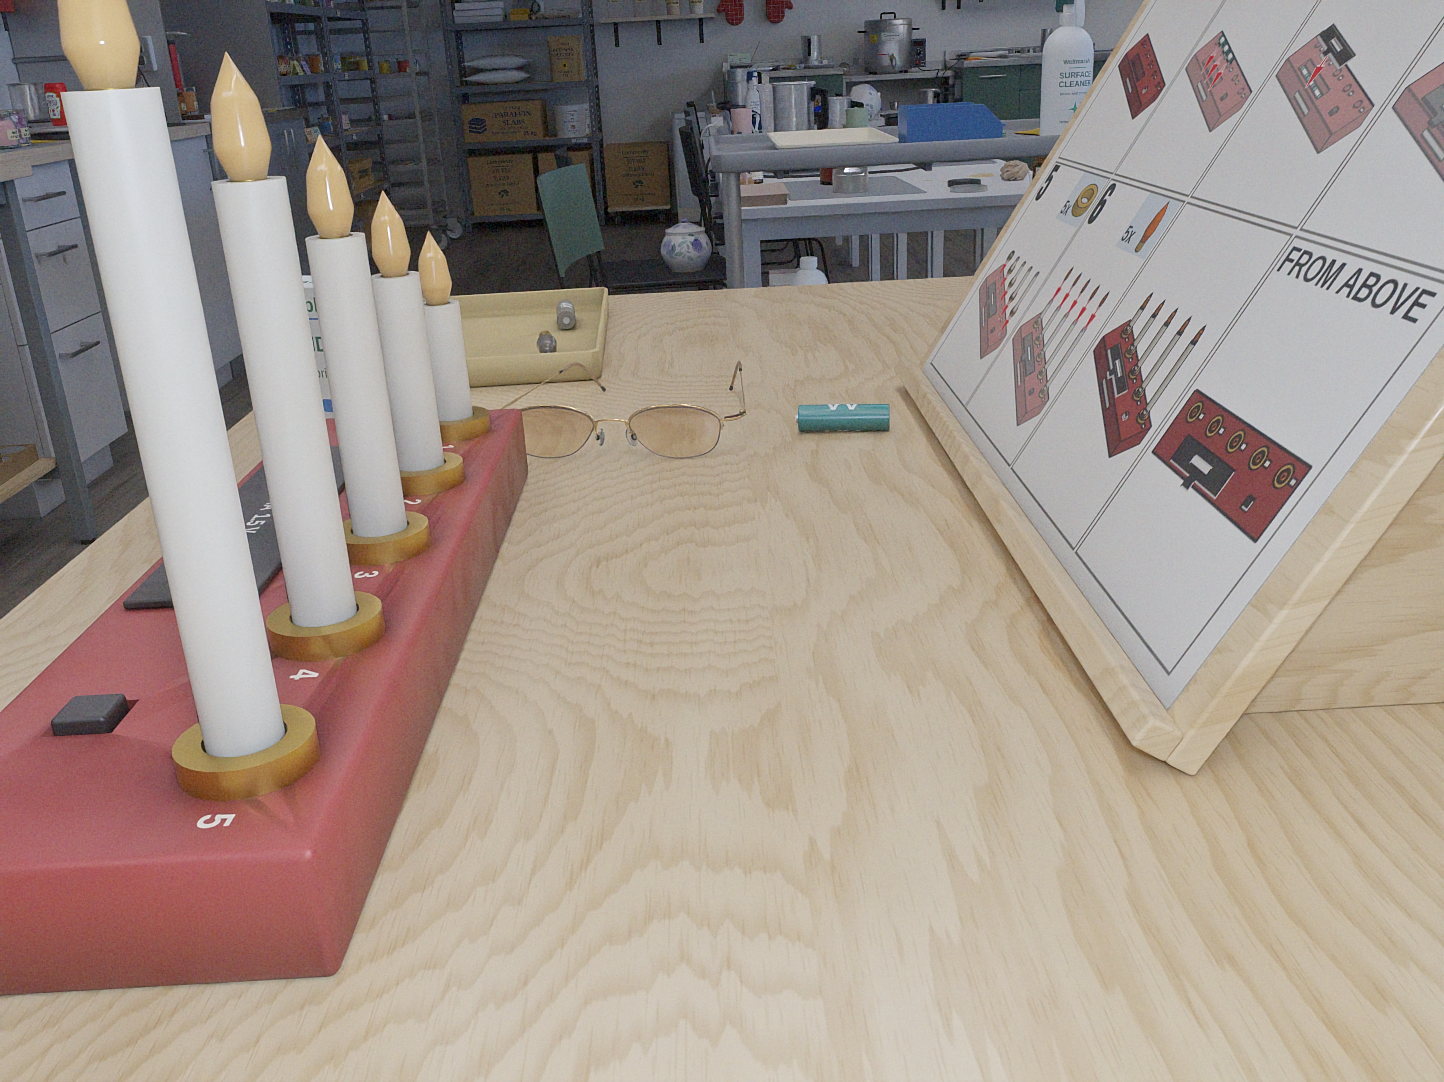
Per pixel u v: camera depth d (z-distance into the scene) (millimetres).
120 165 263
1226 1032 271
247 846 289
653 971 297
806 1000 286
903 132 2246
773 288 1119
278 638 379
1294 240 430
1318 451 362
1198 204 514
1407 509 371
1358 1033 268
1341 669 389
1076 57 2186
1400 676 390
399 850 348
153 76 4391
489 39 8480
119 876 287
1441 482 368
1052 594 444
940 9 8488
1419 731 380
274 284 347
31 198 3215
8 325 3170
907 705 410
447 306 575
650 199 8405
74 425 3419
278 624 384
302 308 356
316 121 7817
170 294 275
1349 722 386
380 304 499
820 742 391
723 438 698
